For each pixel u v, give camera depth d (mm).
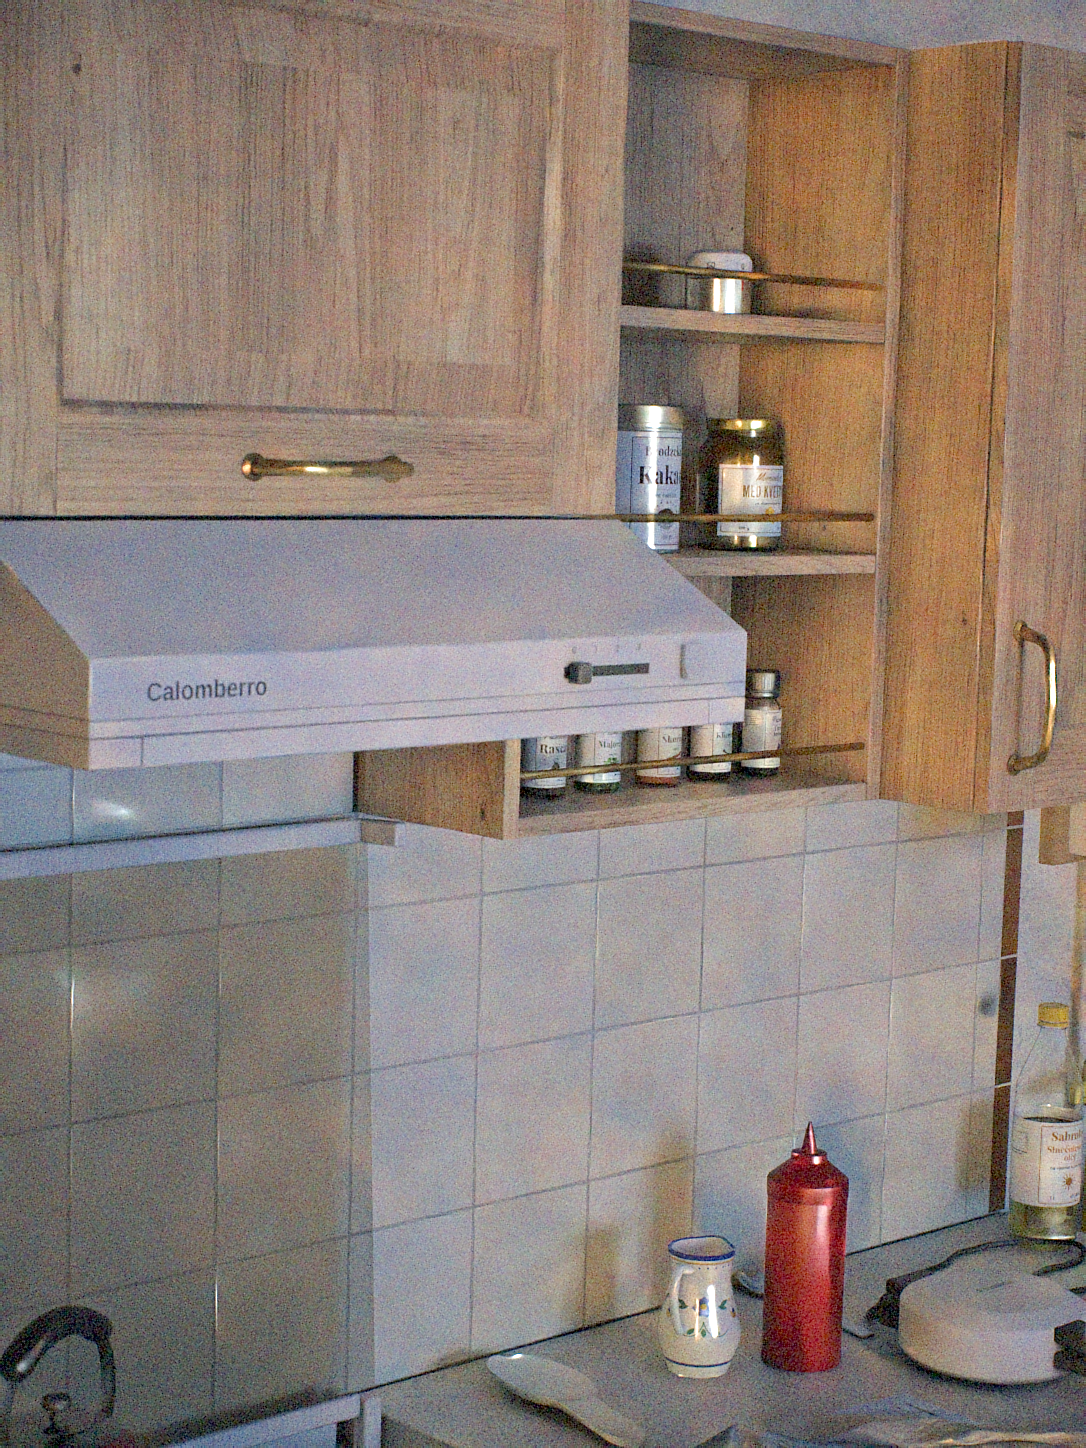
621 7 2133
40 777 2231
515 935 2613
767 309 2696
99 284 1838
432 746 2377
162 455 1883
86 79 1817
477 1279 2625
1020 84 2481
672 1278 2561
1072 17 3069
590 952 2684
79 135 1819
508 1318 2659
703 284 2513
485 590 1976
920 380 2585
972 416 2542
